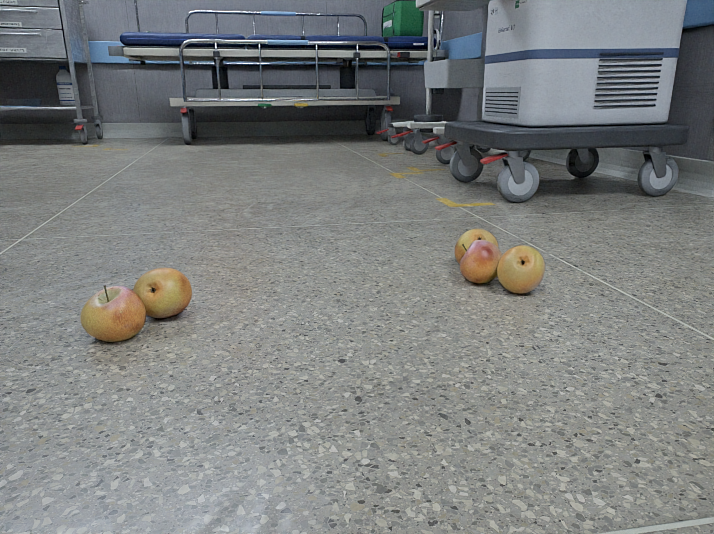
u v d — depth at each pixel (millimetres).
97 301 784
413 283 1033
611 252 1220
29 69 4020
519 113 1762
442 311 902
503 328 837
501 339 800
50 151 3285
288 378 695
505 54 1828
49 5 3435
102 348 781
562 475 520
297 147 3500
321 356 752
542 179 2203
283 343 792
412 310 907
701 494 497
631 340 796
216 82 3780
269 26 4230
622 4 1666
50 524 468
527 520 467
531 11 1662
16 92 4045
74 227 1471
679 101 1976
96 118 4029
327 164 2695
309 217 1575
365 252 1233
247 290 1002
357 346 781
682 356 749
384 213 1621
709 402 641
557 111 1723
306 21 4268
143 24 4073
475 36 3530
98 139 4085
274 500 490
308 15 4135
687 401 642
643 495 496
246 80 4303
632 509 479
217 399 650
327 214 1612
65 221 1539
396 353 759
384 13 4012
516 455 548
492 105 1941
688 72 1931
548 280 1045
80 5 3843
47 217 1588
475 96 3643
